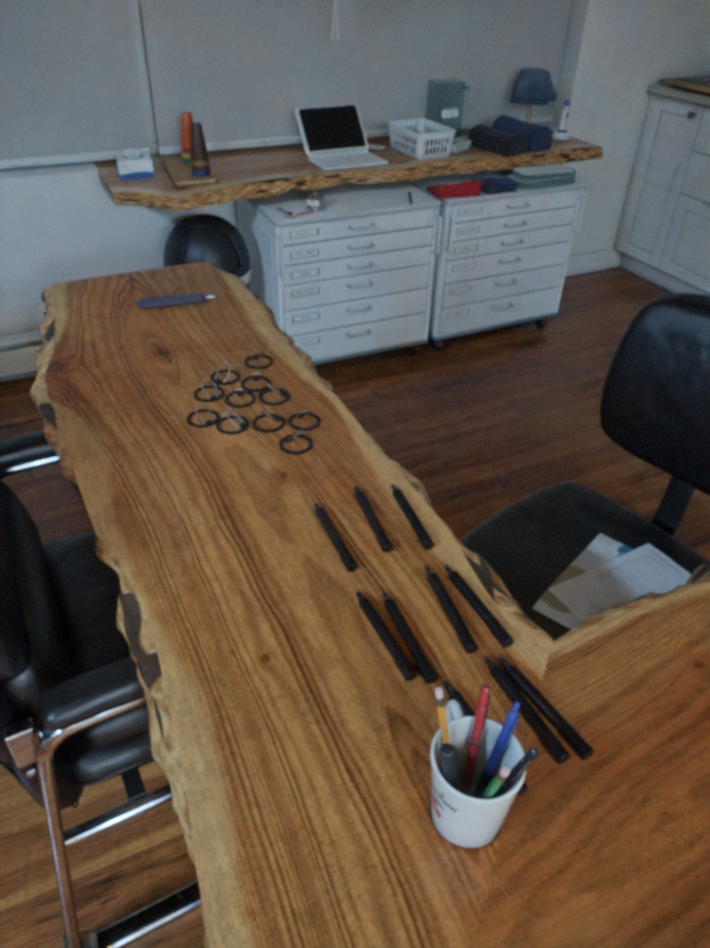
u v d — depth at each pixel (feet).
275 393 4.427
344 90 9.575
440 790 2.108
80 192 8.613
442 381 9.638
